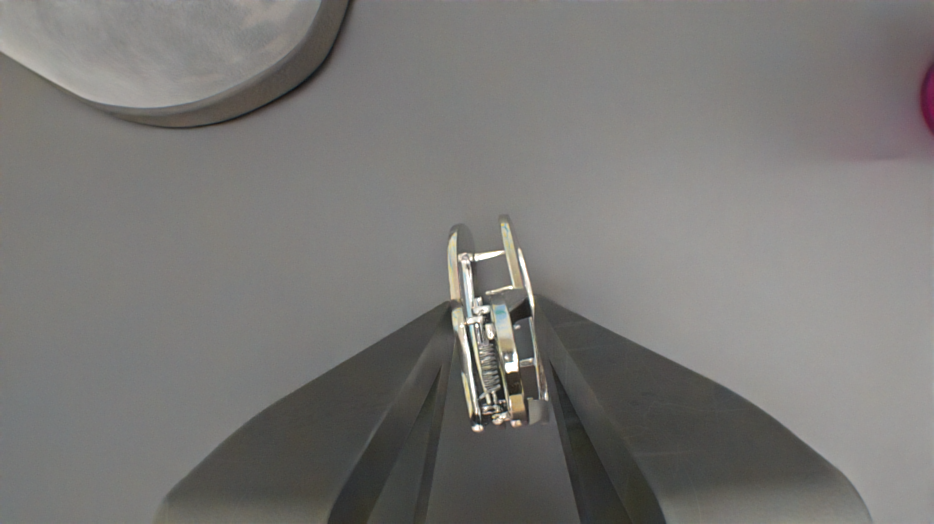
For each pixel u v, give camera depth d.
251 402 0.158
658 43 0.140
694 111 0.137
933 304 0.121
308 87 0.162
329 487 0.055
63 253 0.178
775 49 0.134
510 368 0.094
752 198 0.132
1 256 0.184
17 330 0.180
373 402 0.074
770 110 0.133
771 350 0.128
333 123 0.159
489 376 0.103
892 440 0.121
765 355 0.128
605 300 0.138
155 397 0.165
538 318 0.116
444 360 0.112
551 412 0.138
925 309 0.122
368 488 0.064
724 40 0.137
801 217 0.129
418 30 0.156
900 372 0.122
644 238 0.137
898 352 0.122
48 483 0.172
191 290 0.165
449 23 0.154
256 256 0.161
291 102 0.163
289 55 0.145
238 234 0.163
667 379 0.073
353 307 0.153
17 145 0.187
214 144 0.168
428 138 0.152
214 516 0.053
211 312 0.163
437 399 0.105
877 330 0.124
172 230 0.169
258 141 0.165
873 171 0.126
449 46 0.153
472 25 0.152
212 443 0.159
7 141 0.188
